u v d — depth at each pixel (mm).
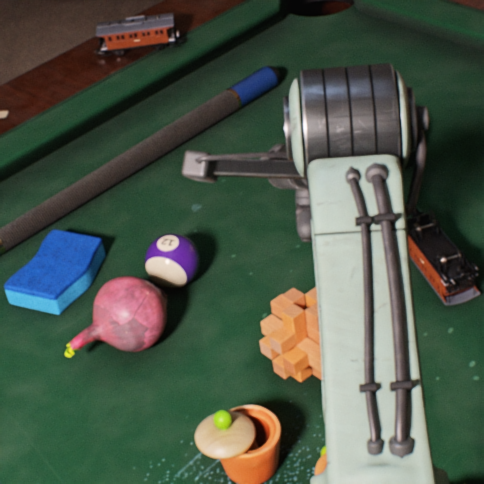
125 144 1381
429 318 1051
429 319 1050
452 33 1439
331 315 604
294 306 972
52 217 1250
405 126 645
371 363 592
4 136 1356
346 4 1752
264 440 928
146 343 1043
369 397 579
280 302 1005
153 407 1007
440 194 1206
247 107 1412
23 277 1147
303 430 959
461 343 1018
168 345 1071
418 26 1492
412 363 589
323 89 650
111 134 1406
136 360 1061
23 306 1148
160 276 1110
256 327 1075
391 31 1523
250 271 1145
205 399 1006
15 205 1306
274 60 1503
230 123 1387
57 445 986
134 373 1047
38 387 1050
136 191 1294
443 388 976
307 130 645
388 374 588
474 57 1434
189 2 1589
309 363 975
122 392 1028
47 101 1411
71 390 1040
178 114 1422
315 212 627
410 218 1118
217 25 1519
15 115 1394
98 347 1083
